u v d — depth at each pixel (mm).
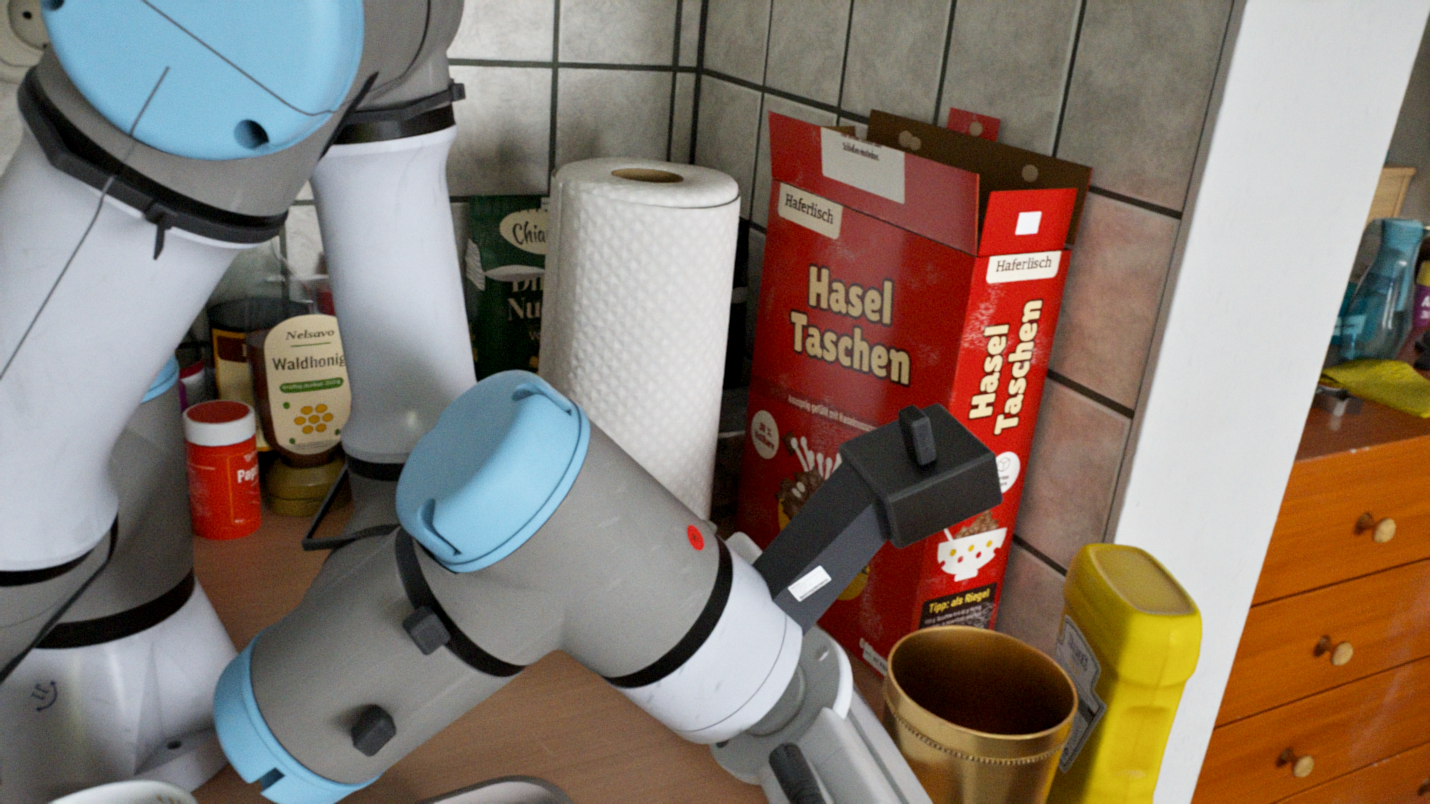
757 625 391
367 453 449
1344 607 1474
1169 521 604
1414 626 1583
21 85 315
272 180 326
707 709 389
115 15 281
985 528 636
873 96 731
